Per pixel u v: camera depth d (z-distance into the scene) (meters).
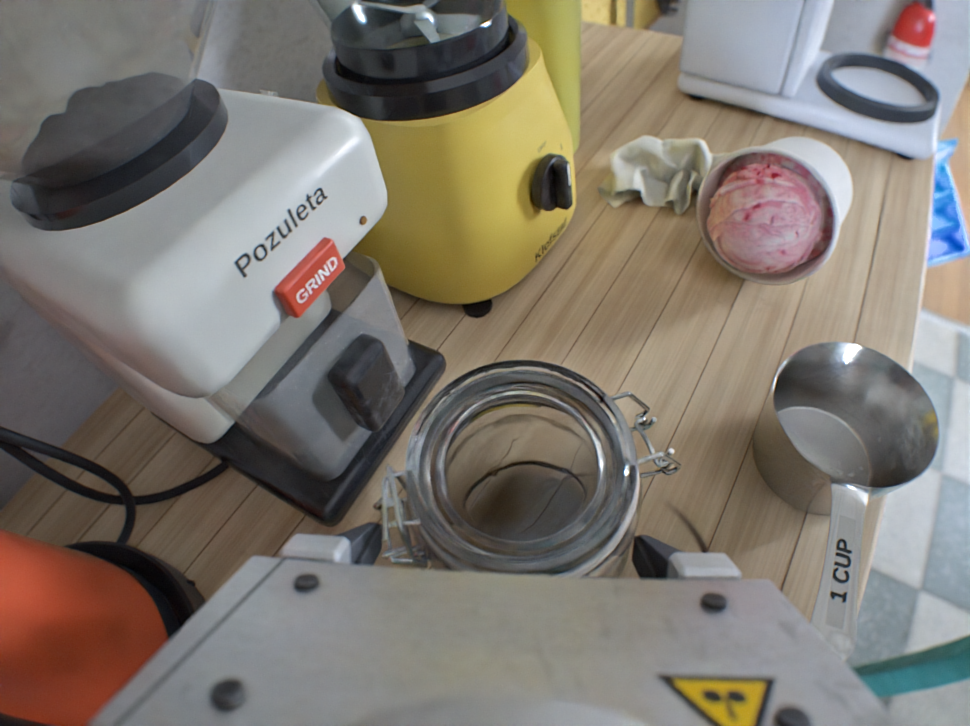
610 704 0.086
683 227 0.401
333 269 0.199
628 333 0.349
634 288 0.371
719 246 0.340
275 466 0.292
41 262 0.165
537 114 0.318
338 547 0.144
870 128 0.418
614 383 0.328
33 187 0.171
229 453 0.301
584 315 0.362
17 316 0.312
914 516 1.076
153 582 0.271
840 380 0.278
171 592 0.262
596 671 0.095
